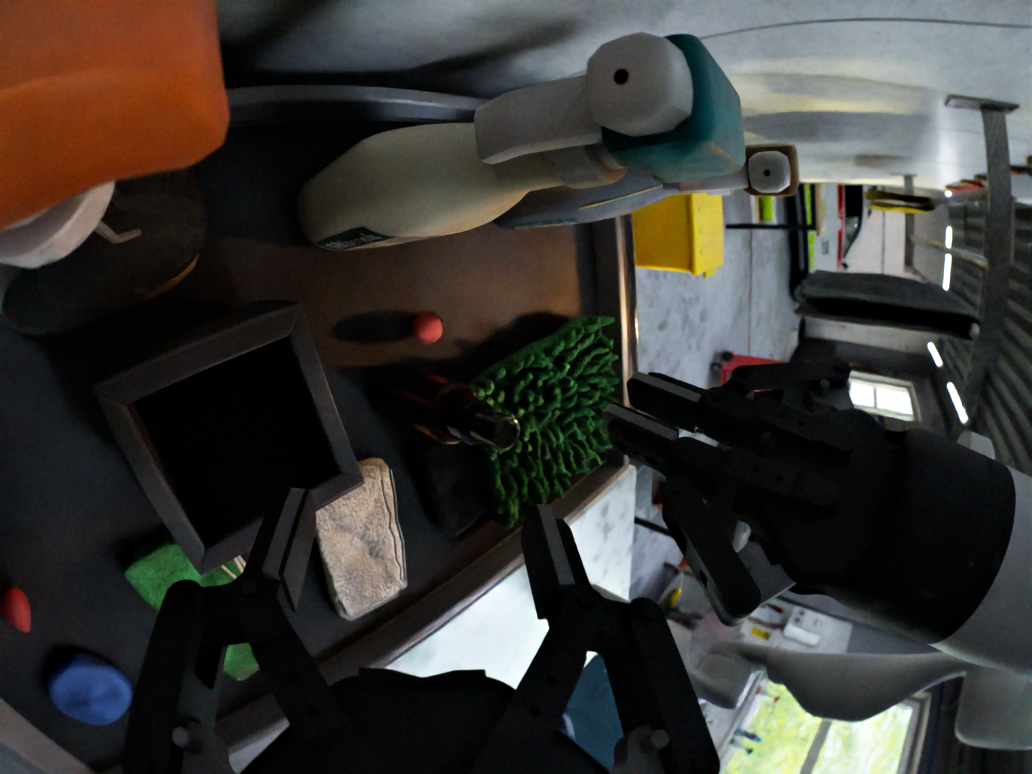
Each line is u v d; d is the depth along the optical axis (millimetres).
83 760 104
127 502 171
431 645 419
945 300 401
